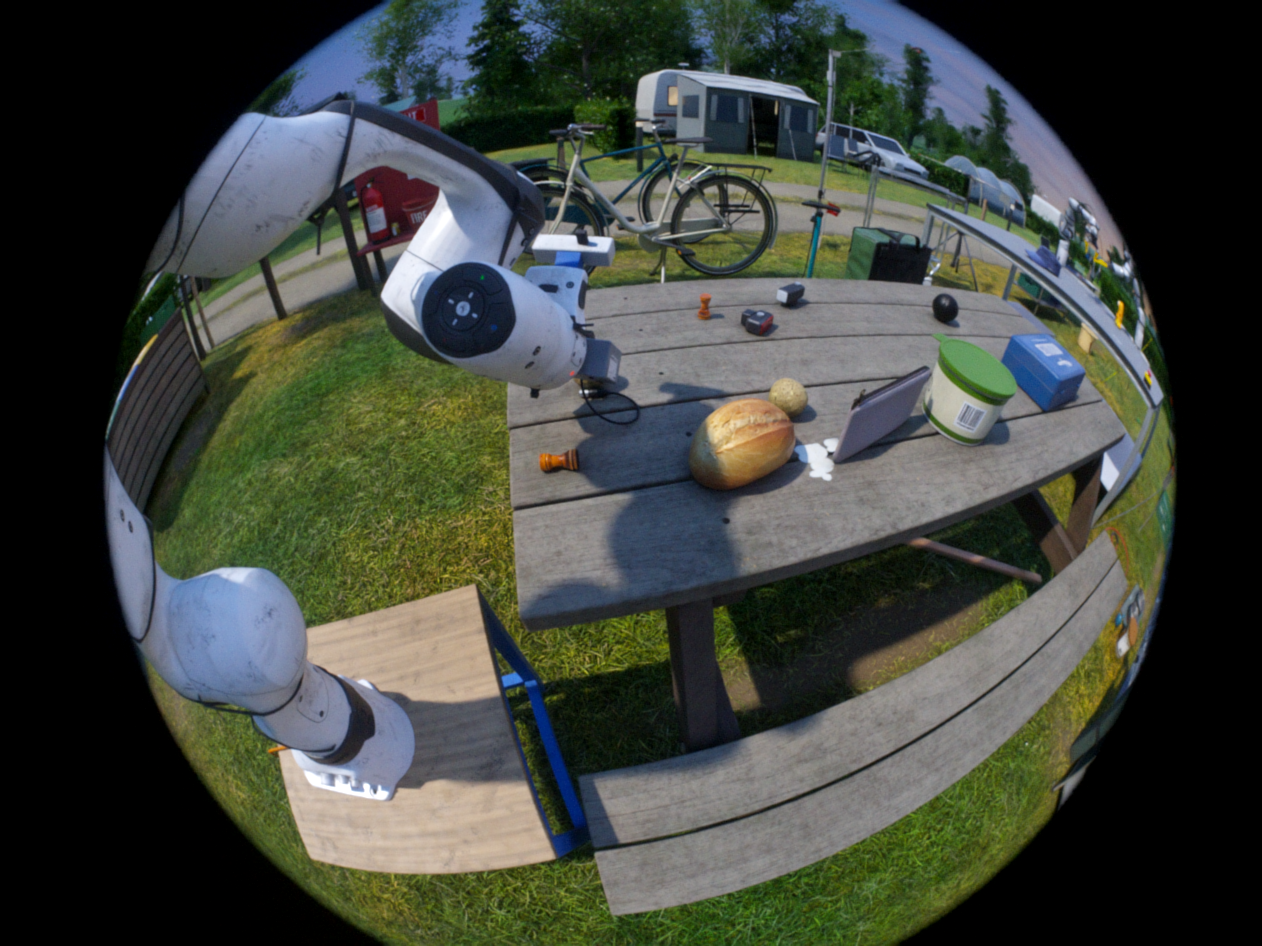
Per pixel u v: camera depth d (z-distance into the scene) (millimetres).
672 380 661
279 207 144
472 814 401
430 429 1711
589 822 483
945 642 1044
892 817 441
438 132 219
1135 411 2067
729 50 11672
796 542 460
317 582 1189
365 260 2600
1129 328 3313
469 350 279
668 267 2877
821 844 434
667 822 483
